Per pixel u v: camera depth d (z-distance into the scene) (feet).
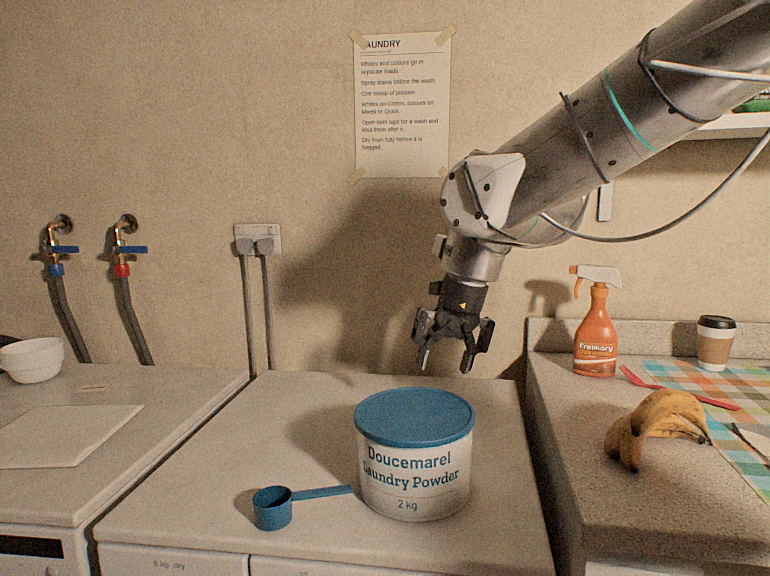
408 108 3.609
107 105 3.964
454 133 3.604
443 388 3.571
